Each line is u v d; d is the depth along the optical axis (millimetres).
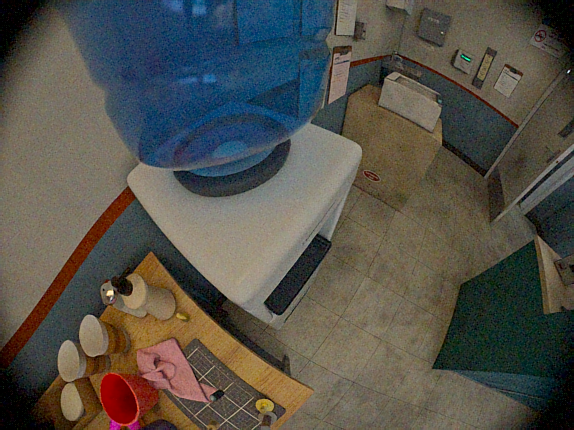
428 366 783
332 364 880
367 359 880
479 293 783
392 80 839
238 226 228
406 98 847
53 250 183
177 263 584
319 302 1090
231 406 249
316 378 834
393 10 808
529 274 425
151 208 245
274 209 241
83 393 161
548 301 274
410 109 879
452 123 1724
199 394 245
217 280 197
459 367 555
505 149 1301
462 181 1690
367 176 1412
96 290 308
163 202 246
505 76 826
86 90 146
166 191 257
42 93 90
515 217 1426
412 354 856
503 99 993
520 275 484
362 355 898
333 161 288
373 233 1336
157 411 210
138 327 323
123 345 265
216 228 226
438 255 1224
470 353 552
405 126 953
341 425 634
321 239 557
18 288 118
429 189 1584
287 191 256
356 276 1172
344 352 917
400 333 949
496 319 516
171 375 260
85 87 141
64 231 202
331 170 278
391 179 1287
